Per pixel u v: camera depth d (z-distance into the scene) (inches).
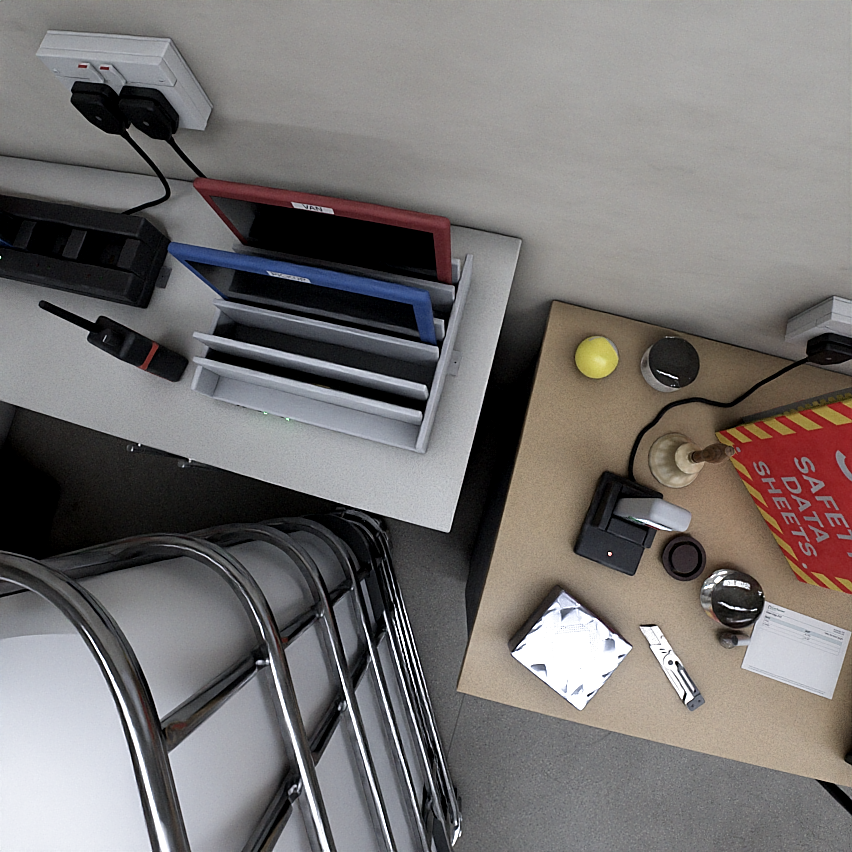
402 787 33.13
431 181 20.93
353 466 22.53
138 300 23.81
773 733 24.80
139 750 10.44
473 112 16.20
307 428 22.96
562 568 27.13
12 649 13.69
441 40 13.58
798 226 16.91
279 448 22.93
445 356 20.53
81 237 23.04
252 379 21.06
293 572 28.81
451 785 48.19
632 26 11.60
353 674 30.37
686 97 13.20
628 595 26.61
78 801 12.23
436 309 22.42
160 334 24.32
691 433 27.63
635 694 25.77
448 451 22.30
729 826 48.97
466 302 23.26
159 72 15.87
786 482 23.06
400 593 52.09
